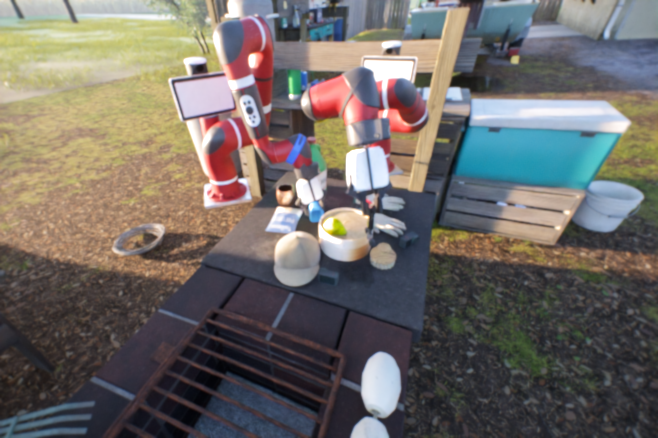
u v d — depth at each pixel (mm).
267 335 909
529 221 1886
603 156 1628
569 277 1701
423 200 1465
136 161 3144
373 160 756
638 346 1394
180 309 997
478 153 1819
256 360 1000
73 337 1511
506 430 1144
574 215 2088
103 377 835
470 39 1514
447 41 1478
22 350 1307
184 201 2486
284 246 1087
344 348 864
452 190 1948
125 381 823
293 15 5647
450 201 1993
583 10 8563
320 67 1835
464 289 1650
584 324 1480
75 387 1321
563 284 1665
